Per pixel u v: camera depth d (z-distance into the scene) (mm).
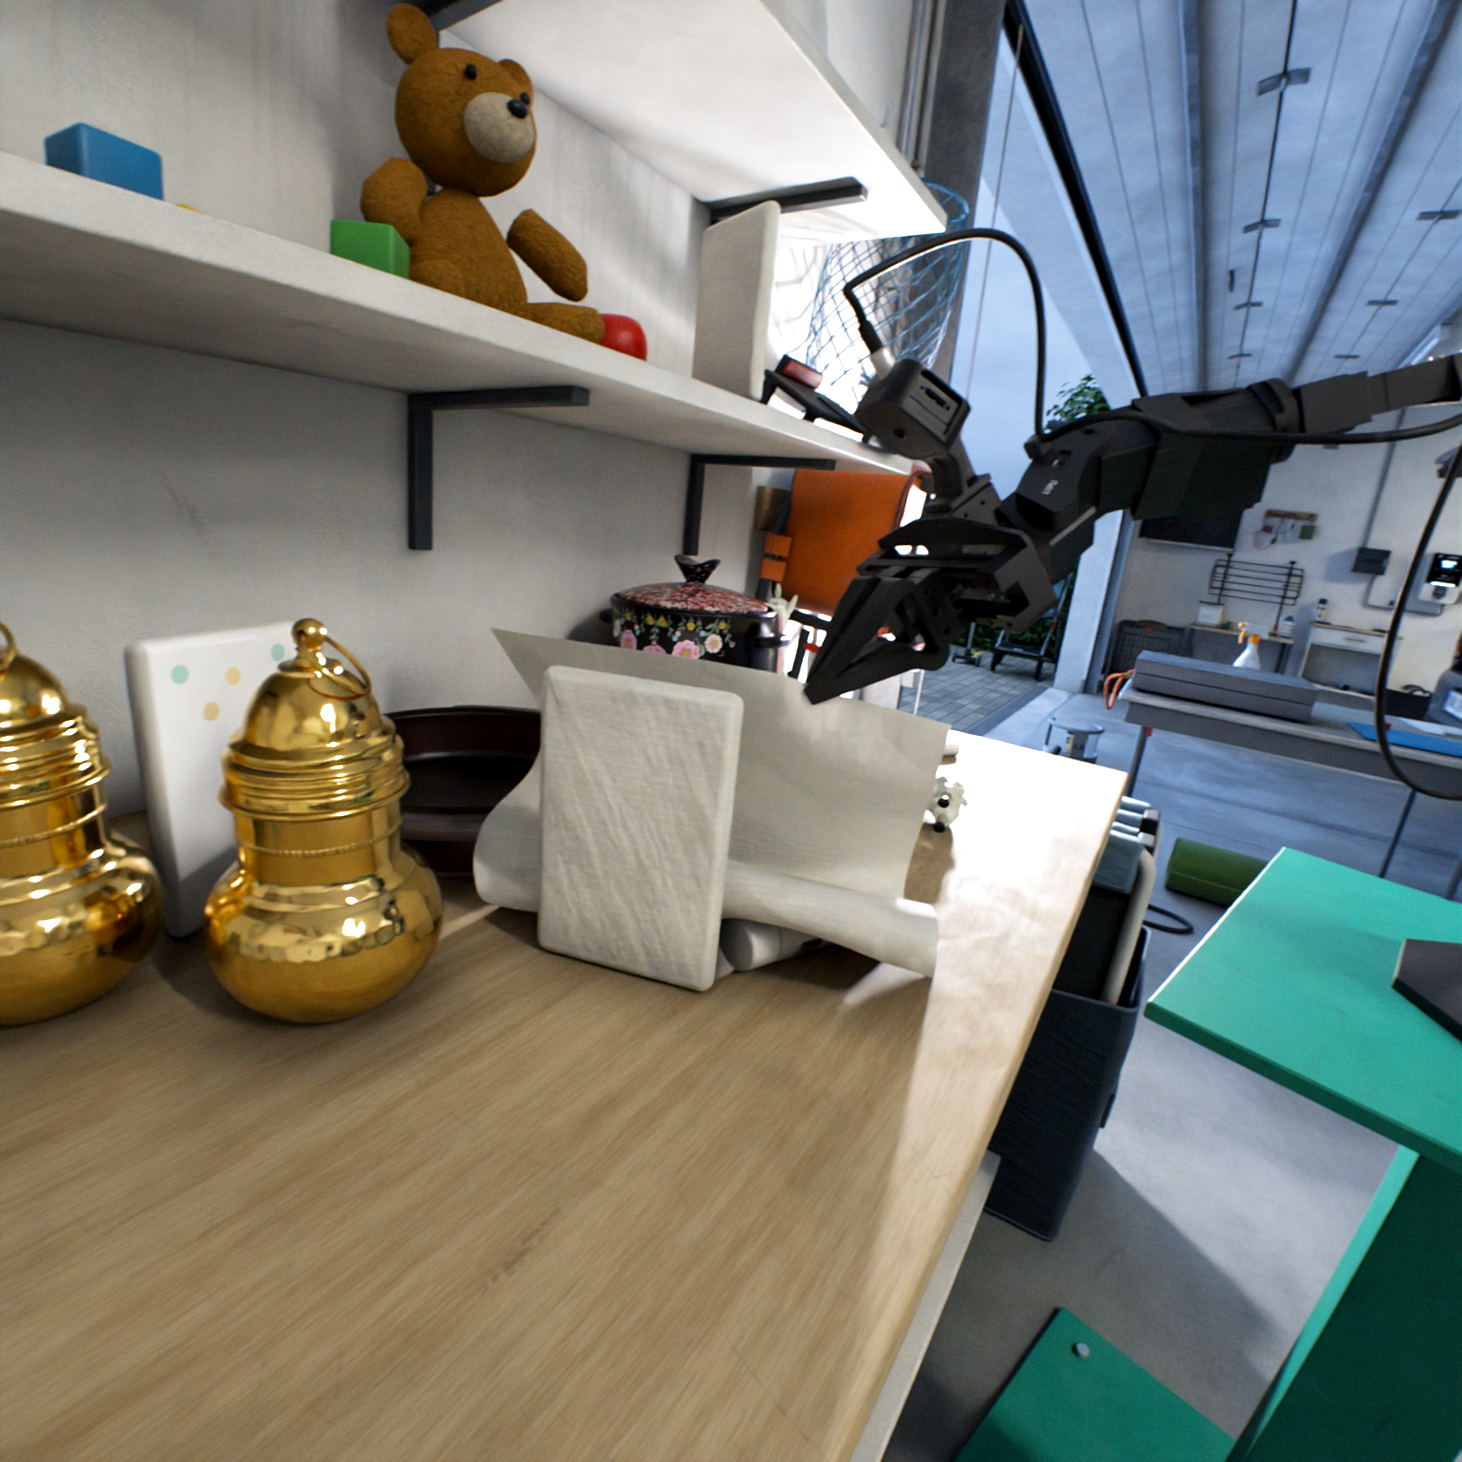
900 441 389
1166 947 2088
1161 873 2604
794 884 400
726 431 731
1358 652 5714
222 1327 210
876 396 364
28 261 294
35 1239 226
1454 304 2991
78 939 306
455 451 710
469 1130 297
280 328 409
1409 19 1515
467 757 708
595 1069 339
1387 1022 428
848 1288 246
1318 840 3094
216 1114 287
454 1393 202
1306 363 4202
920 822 424
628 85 655
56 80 403
